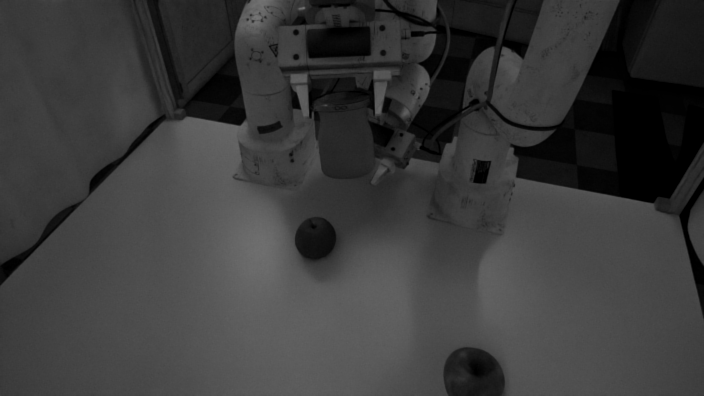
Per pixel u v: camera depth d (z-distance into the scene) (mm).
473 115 705
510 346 657
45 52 750
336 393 611
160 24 2304
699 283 1831
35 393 608
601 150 2410
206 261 761
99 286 726
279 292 720
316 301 709
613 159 2360
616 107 2677
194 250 777
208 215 833
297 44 518
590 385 618
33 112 730
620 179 2245
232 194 870
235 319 687
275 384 619
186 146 969
